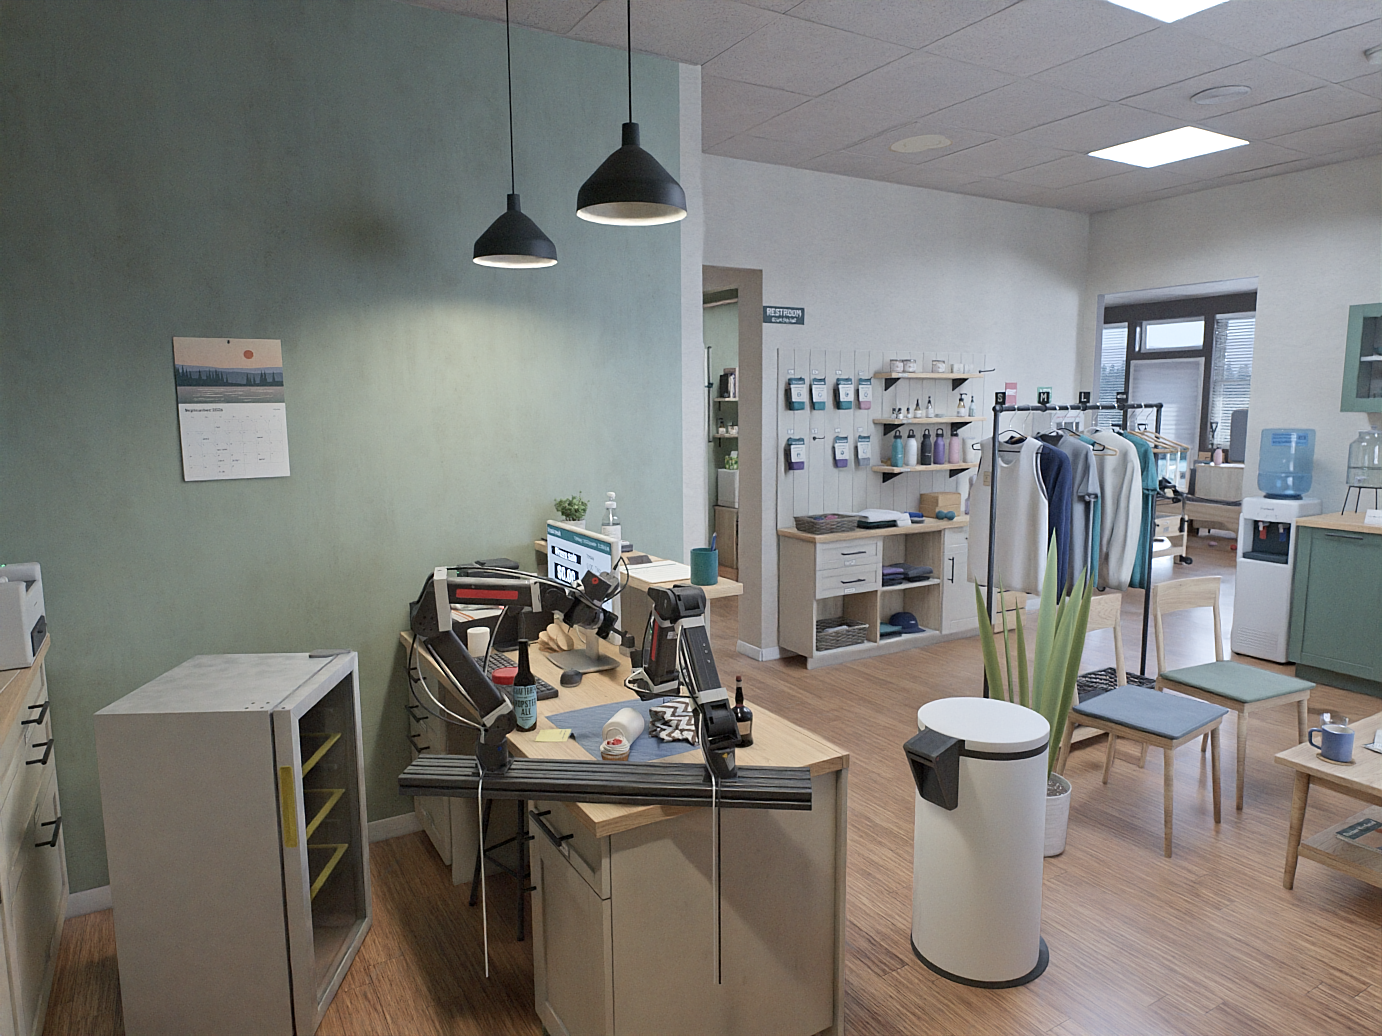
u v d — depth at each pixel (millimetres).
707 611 2499
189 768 2066
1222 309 11616
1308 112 4135
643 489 3573
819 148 4647
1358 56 3452
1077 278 6393
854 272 5337
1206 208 5673
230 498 2813
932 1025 2212
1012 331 6105
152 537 2715
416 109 2970
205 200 2689
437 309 3078
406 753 3195
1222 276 5619
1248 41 3298
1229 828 3206
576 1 2922
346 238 2903
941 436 5640
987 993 2329
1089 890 2811
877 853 3050
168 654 2772
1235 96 3877
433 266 3055
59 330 2541
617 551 2465
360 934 2530
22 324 2496
